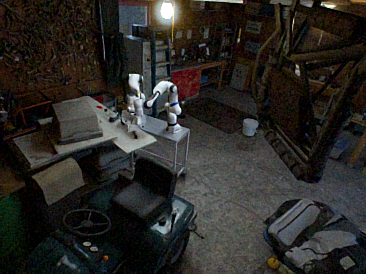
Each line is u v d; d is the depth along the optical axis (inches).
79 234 64.26
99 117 121.49
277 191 145.74
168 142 182.56
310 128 53.95
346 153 189.92
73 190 95.50
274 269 87.76
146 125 133.34
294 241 102.03
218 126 210.76
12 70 151.29
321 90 53.63
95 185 115.58
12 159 151.10
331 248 93.01
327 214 113.23
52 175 85.46
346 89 39.53
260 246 112.49
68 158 93.89
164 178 93.94
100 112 126.28
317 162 49.46
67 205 95.75
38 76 163.37
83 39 174.83
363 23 39.16
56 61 167.71
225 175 154.66
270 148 187.08
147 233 85.23
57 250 65.77
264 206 134.35
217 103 254.95
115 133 109.68
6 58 146.60
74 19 164.23
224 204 133.19
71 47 171.10
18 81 156.08
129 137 107.75
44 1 147.27
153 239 83.70
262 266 88.41
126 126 110.93
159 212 92.88
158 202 90.94
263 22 258.73
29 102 165.88
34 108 161.21
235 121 221.87
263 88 65.59
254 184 149.49
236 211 129.57
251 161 170.19
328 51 42.25
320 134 47.19
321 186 153.08
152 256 82.35
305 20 53.86
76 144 96.14
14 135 137.88
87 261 64.68
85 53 179.99
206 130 203.32
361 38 43.13
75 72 180.35
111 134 104.66
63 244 67.18
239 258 106.48
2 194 81.21
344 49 40.27
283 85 54.47
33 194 84.06
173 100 118.94
